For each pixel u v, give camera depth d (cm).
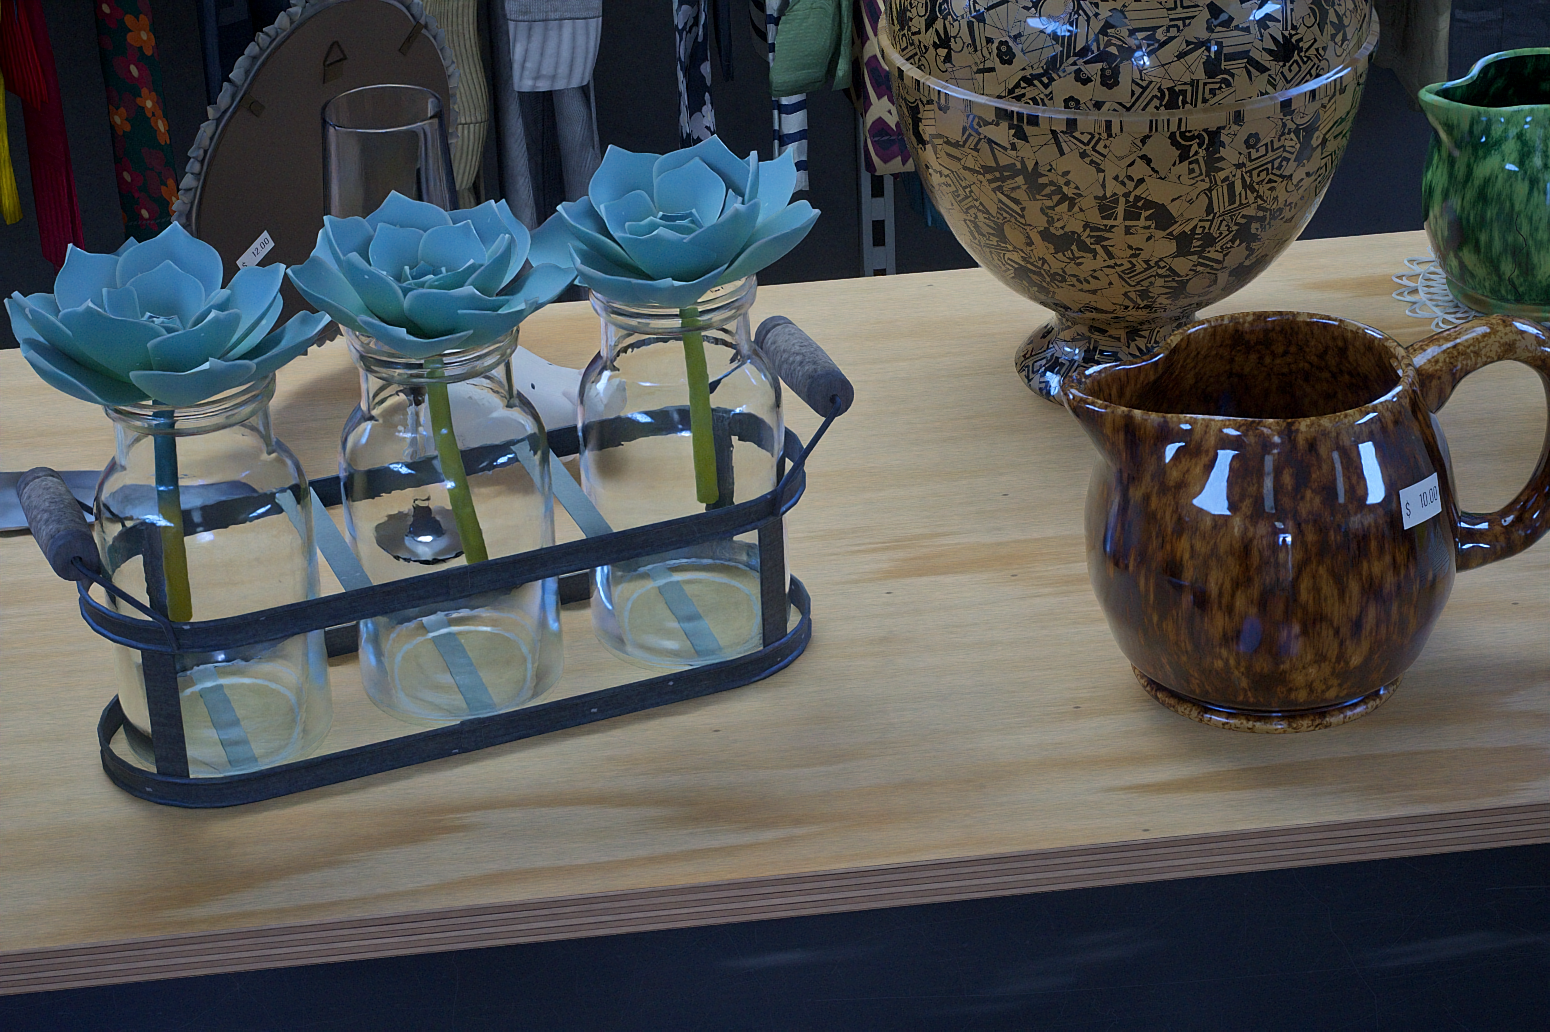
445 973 178.6
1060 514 172.5
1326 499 149.2
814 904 148.5
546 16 271.3
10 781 155.8
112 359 145.6
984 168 171.6
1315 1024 186.1
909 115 175.0
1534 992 186.7
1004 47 168.0
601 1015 180.8
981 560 169.0
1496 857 182.7
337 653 163.6
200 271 151.3
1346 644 151.2
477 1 271.8
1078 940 182.0
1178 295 175.2
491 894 147.2
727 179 156.4
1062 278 174.5
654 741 156.6
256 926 146.0
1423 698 157.4
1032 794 152.0
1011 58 167.9
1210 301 177.4
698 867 148.3
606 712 158.2
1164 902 181.6
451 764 155.6
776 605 159.9
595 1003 180.4
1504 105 191.5
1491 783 151.5
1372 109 357.7
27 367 190.0
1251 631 150.7
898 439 179.6
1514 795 150.7
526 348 189.8
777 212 156.0
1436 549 152.2
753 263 153.1
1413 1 293.1
